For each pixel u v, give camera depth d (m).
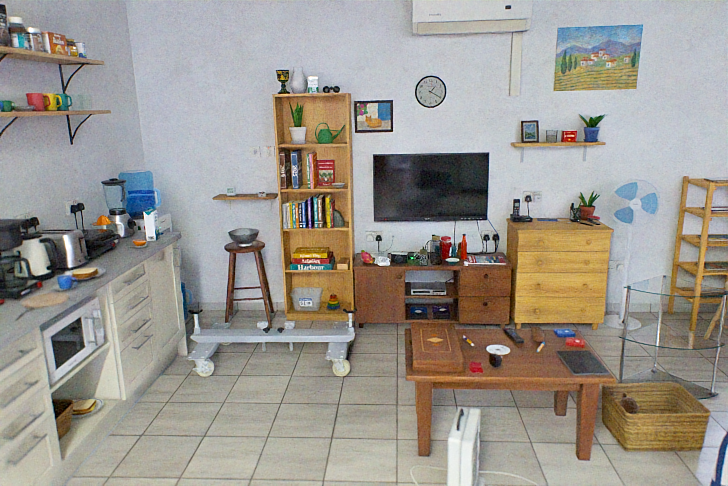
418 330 3.029
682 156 4.337
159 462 2.821
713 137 4.290
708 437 2.939
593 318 4.238
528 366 2.720
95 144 3.875
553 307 4.236
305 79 4.215
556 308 4.237
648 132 4.309
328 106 4.392
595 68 4.204
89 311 2.828
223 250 4.756
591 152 4.371
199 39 4.352
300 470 2.731
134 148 4.440
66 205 3.513
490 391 3.429
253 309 4.861
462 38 4.229
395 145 4.452
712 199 4.012
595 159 4.382
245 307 4.861
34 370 2.365
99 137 3.927
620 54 4.170
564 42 4.174
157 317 3.531
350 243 4.379
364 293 4.310
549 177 4.437
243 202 4.643
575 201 4.470
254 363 3.867
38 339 2.378
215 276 4.818
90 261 3.127
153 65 4.421
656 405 3.075
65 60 3.231
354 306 4.601
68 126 3.556
